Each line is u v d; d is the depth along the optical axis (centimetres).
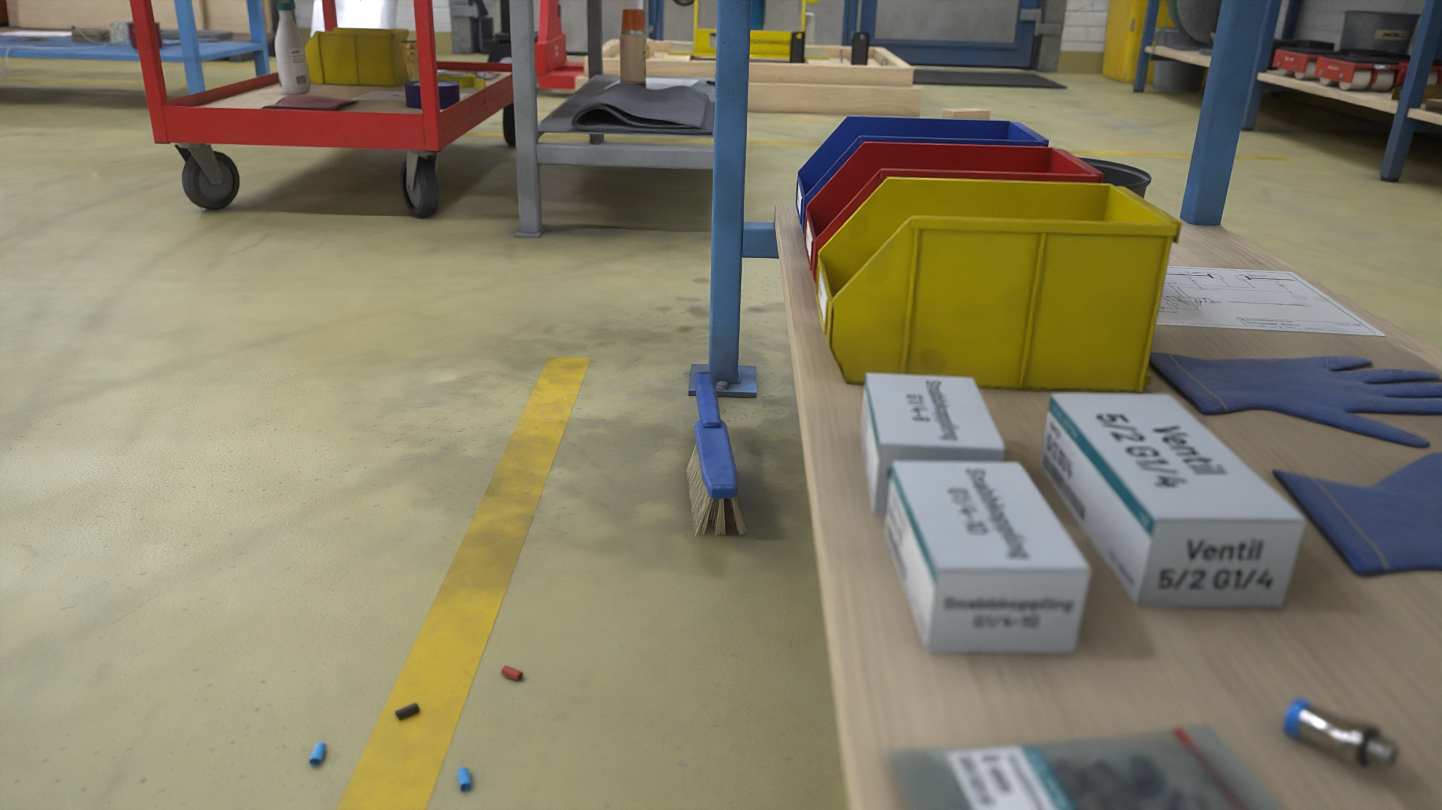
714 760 78.0
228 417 131.1
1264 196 275.0
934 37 558.1
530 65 205.0
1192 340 93.0
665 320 169.9
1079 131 370.9
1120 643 51.3
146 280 181.8
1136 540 54.6
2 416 129.5
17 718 80.0
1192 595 54.3
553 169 281.7
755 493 116.5
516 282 186.7
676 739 79.9
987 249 77.0
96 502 110.6
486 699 83.5
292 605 94.6
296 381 142.3
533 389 142.0
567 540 106.2
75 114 343.9
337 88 266.6
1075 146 340.7
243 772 75.5
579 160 212.4
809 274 108.8
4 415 129.8
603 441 127.7
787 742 80.0
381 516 109.6
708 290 185.5
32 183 248.7
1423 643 52.0
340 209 233.4
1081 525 61.9
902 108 392.1
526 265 196.8
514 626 92.6
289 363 148.2
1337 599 55.5
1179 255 120.0
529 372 147.6
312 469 118.9
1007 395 80.1
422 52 209.6
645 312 173.3
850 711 46.2
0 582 96.6
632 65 262.0
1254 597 54.4
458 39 561.4
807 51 431.2
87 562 100.1
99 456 120.3
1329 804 41.8
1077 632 50.2
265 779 75.0
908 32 557.4
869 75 390.8
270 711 81.5
